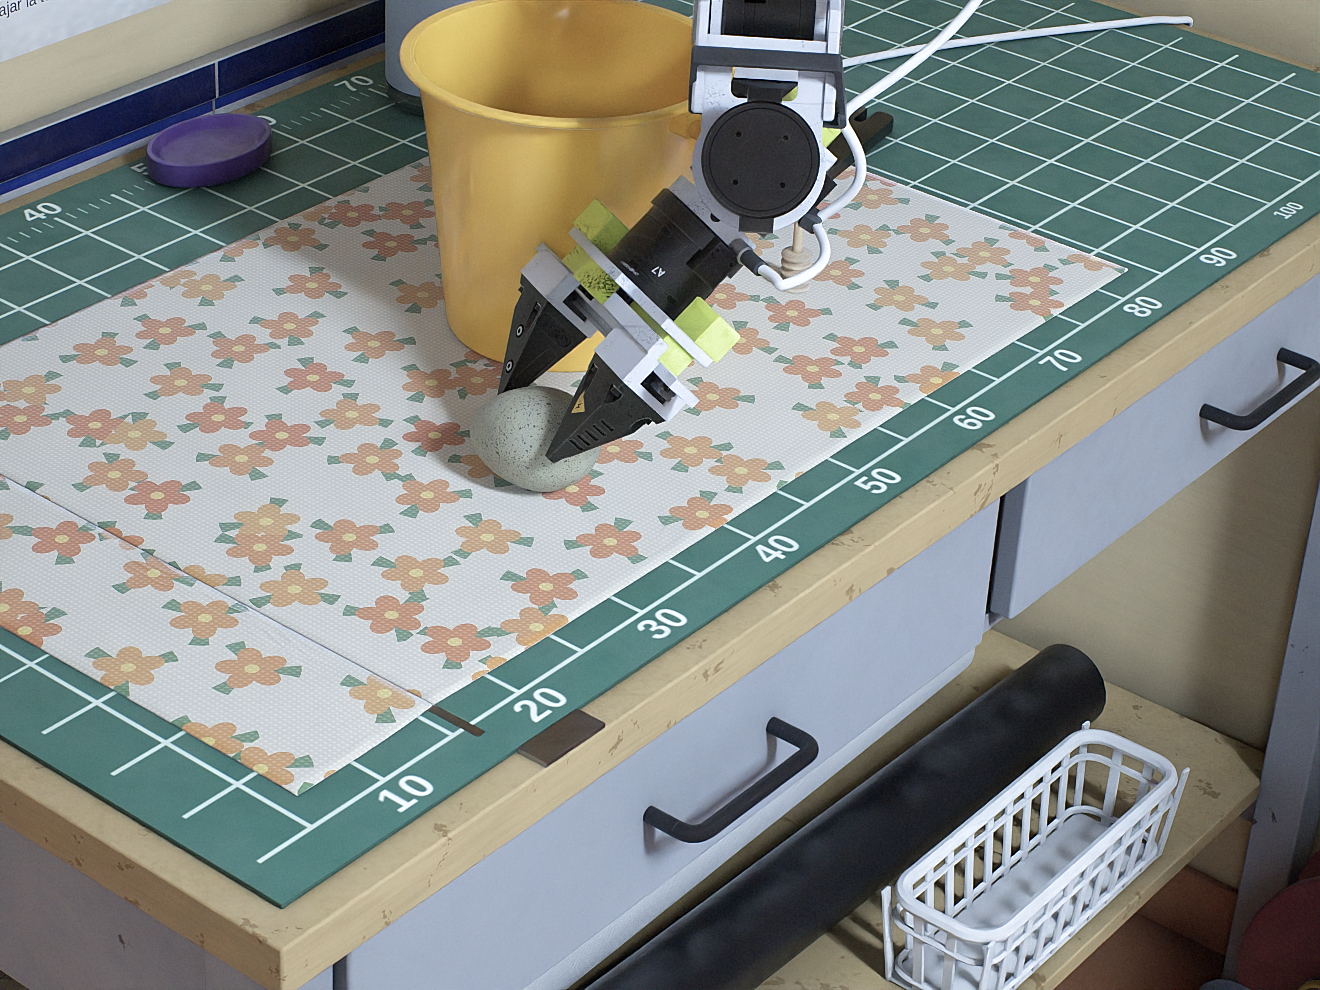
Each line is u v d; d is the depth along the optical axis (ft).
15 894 4.820
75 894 4.695
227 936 4.342
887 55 7.231
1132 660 8.617
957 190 6.606
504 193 5.534
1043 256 6.328
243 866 4.408
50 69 6.445
